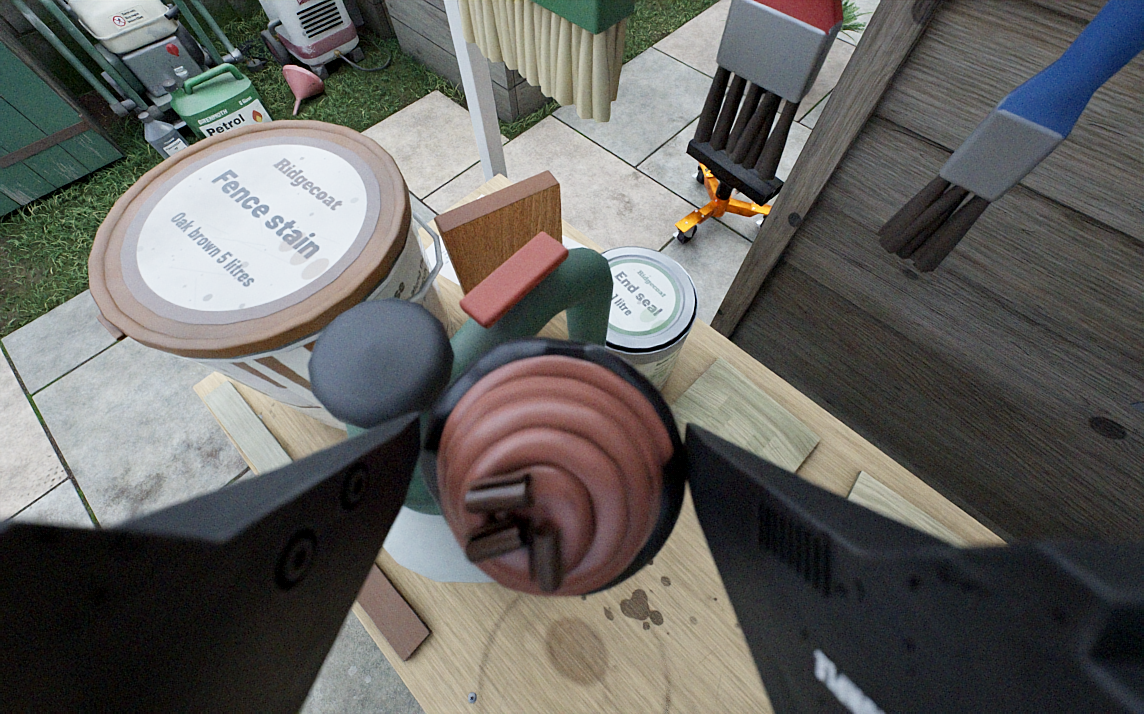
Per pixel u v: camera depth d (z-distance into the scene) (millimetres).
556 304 197
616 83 325
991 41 372
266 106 1681
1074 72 157
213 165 313
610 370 105
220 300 261
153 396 1213
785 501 72
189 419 1184
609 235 1485
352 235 284
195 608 50
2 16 1555
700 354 484
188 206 295
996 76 384
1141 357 443
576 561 88
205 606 52
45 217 1505
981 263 488
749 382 459
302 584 68
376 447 86
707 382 456
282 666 65
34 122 1387
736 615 86
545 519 86
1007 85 383
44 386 1227
